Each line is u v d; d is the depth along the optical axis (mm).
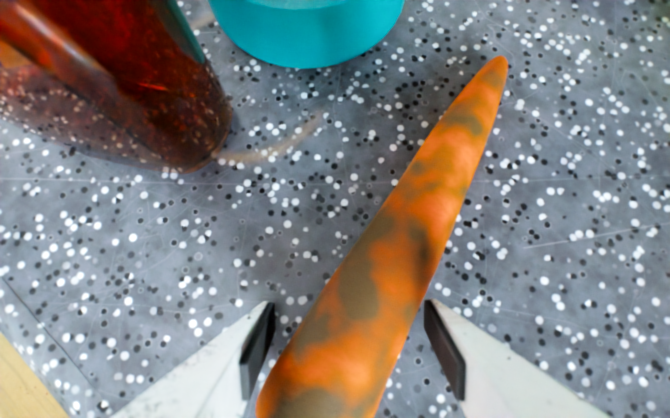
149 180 128
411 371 111
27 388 951
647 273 118
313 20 111
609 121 131
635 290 116
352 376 83
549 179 126
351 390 83
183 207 125
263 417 84
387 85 136
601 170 127
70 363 113
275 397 85
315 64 133
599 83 135
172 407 59
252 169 129
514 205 124
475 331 83
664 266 118
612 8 144
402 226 98
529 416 53
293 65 134
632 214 123
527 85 136
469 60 139
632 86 135
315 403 81
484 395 66
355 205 125
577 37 141
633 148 129
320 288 118
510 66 138
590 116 132
